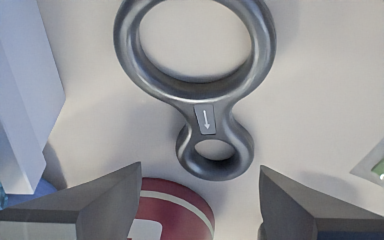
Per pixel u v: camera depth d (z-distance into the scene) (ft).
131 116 1.095
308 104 1.020
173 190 1.177
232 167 1.100
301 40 0.933
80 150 1.178
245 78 0.949
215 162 1.132
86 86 1.060
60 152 1.190
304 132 1.065
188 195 1.188
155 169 1.186
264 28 0.879
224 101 0.985
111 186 0.617
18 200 1.163
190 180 1.195
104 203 0.593
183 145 1.070
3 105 0.815
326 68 0.963
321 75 0.974
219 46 0.962
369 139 1.055
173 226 1.114
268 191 0.684
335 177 1.133
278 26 0.921
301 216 0.553
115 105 1.082
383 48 0.922
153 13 0.936
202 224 1.173
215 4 0.909
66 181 1.250
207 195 1.220
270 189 0.673
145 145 1.143
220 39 0.952
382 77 0.960
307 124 1.051
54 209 0.523
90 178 1.233
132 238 1.076
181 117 1.080
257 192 1.193
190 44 0.967
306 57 0.954
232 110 1.052
